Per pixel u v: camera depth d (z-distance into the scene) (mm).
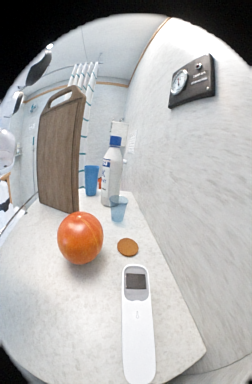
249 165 63
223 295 94
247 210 73
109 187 343
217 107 83
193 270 155
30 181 1175
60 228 142
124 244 241
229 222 98
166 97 208
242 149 68
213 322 97
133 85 676
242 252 78
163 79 204
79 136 202
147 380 54
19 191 1077
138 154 456
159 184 274
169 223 230
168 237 233
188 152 165
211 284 117
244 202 76
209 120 106
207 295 120
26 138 802
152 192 315
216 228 118
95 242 156
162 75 204
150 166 329
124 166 803
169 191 230
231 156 86
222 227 108
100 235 170
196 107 123
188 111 145
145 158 372
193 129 143
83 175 1079
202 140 129
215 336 84
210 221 128
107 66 639
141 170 413
